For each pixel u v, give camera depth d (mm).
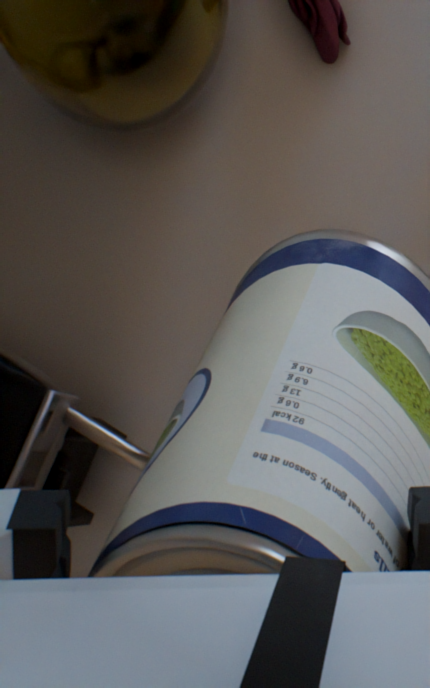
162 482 243
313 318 284
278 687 155
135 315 533
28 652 176
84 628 182
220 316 533
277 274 306
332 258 307
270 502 232
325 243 314
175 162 543
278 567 222
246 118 546
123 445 332
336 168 543
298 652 166
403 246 538
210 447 247
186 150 544
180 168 542
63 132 545
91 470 524
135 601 189
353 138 544
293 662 163
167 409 528
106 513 522
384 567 241
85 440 460
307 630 174
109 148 544
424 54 550
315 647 168
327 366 270
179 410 273
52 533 226
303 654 165
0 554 222
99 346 532
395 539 249
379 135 545
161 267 536
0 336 532
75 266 536
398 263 315
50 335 532
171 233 538
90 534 521
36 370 343
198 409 263
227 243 538
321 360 272
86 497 523
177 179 542
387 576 201
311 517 234
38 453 323
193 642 181
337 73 549
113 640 180
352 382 270
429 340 303
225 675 174
